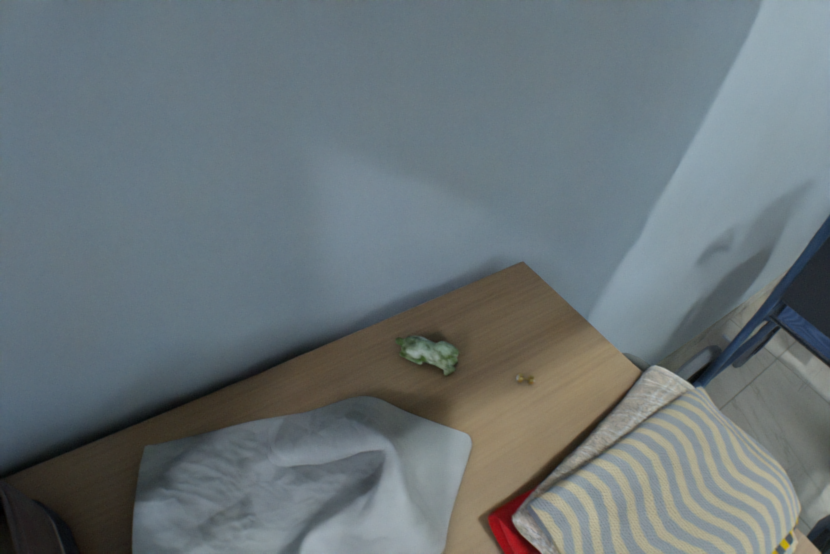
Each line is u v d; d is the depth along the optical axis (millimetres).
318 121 304
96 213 263
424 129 354
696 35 457
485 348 435
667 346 1349
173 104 249
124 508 317
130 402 373
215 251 326
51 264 266
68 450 368
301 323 424
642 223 681
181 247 309
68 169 239
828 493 1210
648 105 493
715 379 1481
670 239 789
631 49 419
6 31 185
